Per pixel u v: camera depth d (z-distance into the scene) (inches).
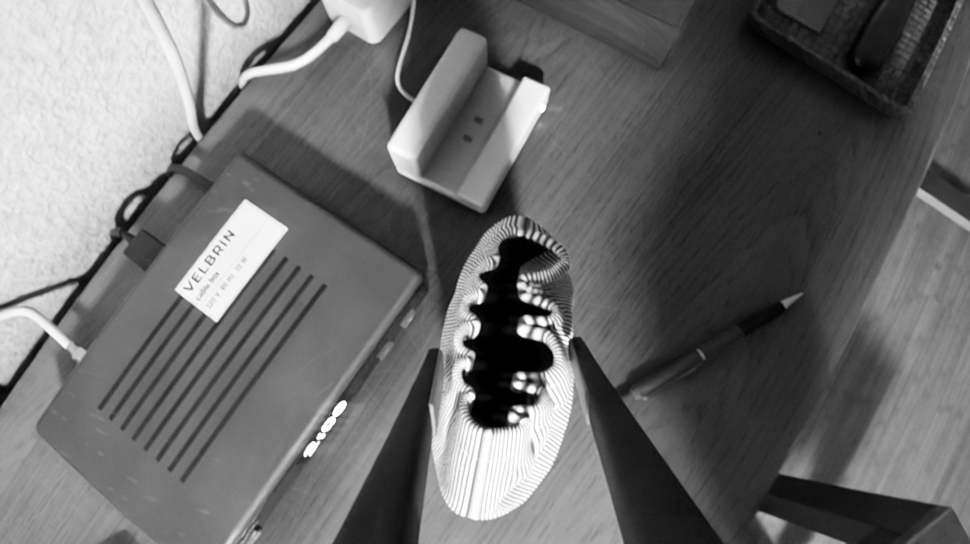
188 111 14.17
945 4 16.62
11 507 14.03
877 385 46.80
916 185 15.47
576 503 13.81
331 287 13.53
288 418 12.85
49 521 13.94
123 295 15.34
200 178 15.15
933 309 48.15
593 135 16.05
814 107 16.10
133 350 13.30
